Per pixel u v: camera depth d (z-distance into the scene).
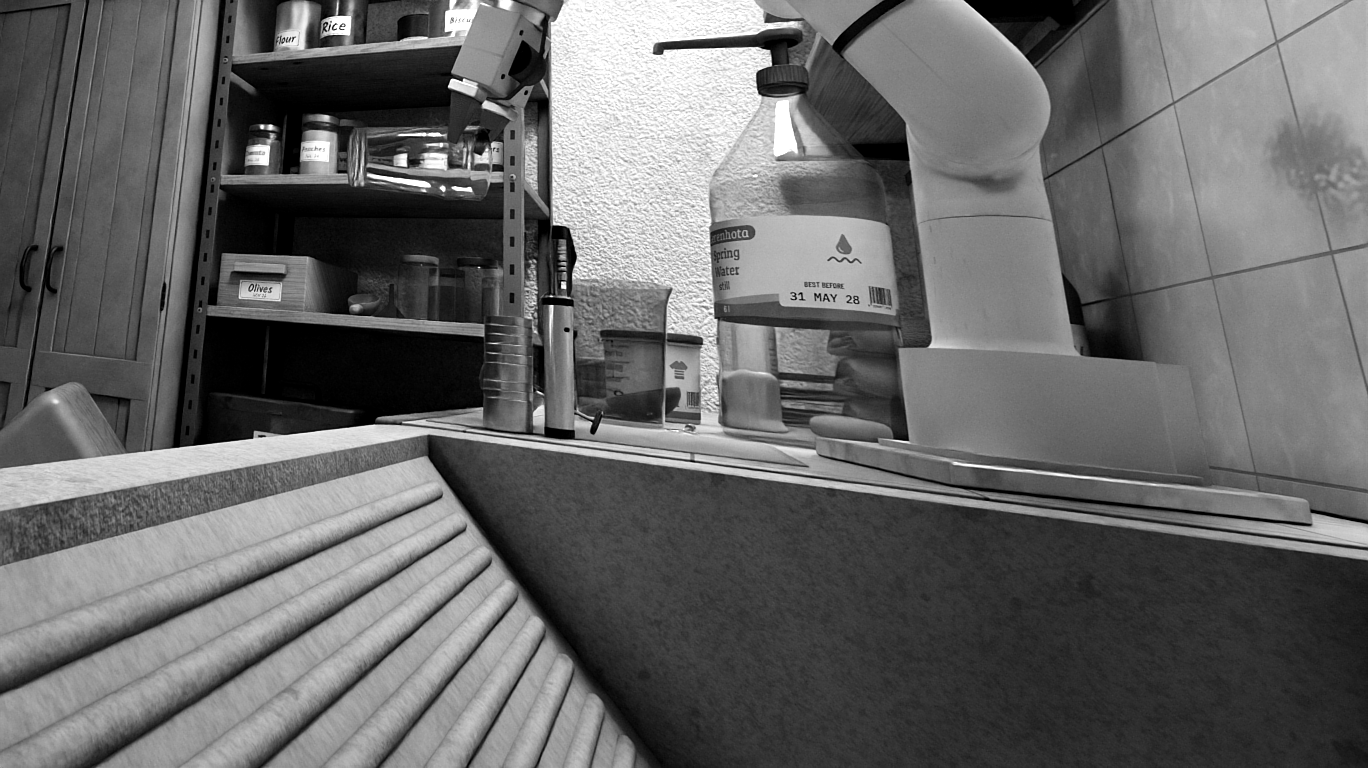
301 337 2.122
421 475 0.525
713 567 0.479
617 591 0.496
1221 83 0.675
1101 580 0.409
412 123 2.150
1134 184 0.811
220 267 1.855
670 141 1.860
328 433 0.499
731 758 0.452
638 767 0.436
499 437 0.587
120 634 0.227
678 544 0.490
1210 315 0.704
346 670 0.292
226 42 1.958
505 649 0.420
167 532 0.280
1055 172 0.980
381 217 2.092
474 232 1.999
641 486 0.506
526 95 0.960
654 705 0.473
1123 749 0.390
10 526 0.219
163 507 0.283
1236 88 0.657
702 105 1.851
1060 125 0.961
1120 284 0.847
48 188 1.966
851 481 0.517
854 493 0.461
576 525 0.516
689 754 0.460
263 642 0.269
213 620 0.264
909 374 0.635
